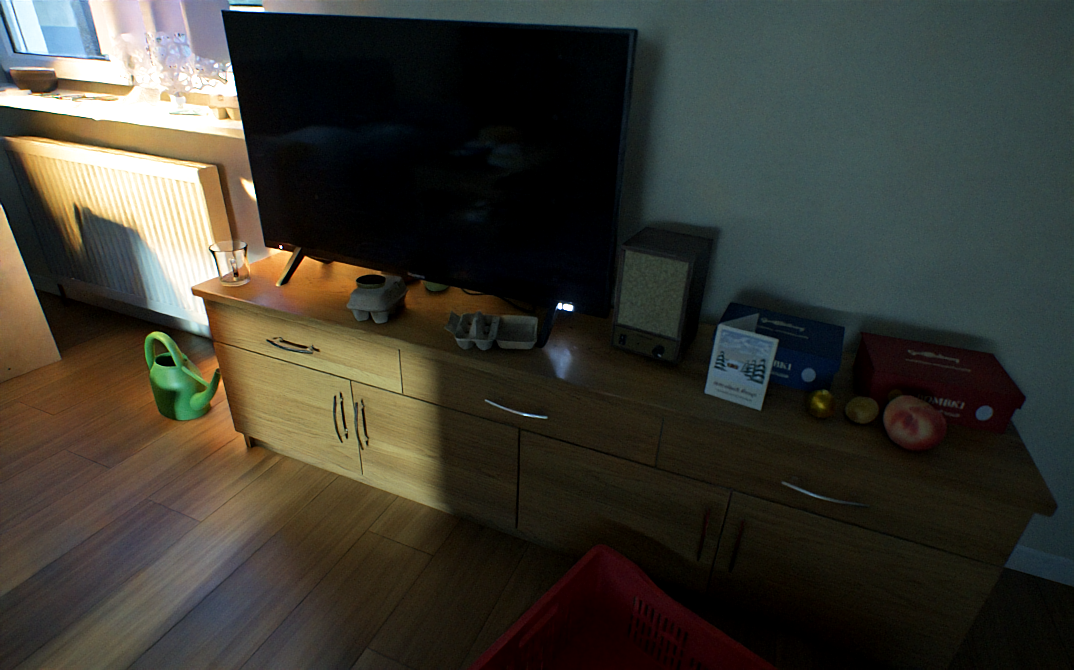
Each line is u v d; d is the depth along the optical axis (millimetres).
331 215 1419
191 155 1905
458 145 1213
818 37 1138
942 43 1071
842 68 1144
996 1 1020
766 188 1286
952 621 1035
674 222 1394
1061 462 1288
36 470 1572
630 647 1177
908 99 1124
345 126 1299
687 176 1339
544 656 1106
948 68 1082
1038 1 1000
